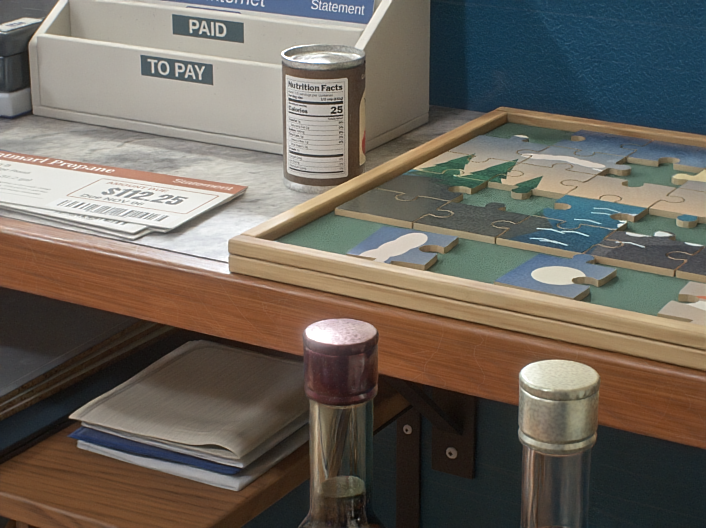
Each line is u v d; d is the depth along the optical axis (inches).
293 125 44.91
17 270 42.77
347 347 29.41
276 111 48.14
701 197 42.75
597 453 54.31
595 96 50.86
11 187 45.11
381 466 58.75
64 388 54.59
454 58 52.87
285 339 39.15
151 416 51.22
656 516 53.88
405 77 49.95
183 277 40.15
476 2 51.95
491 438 56.16
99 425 50.98
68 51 51.14
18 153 48.04
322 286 38.43
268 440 50.41
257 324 39.44
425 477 57.95
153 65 49.74
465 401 55.93
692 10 48.62
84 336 56.73
